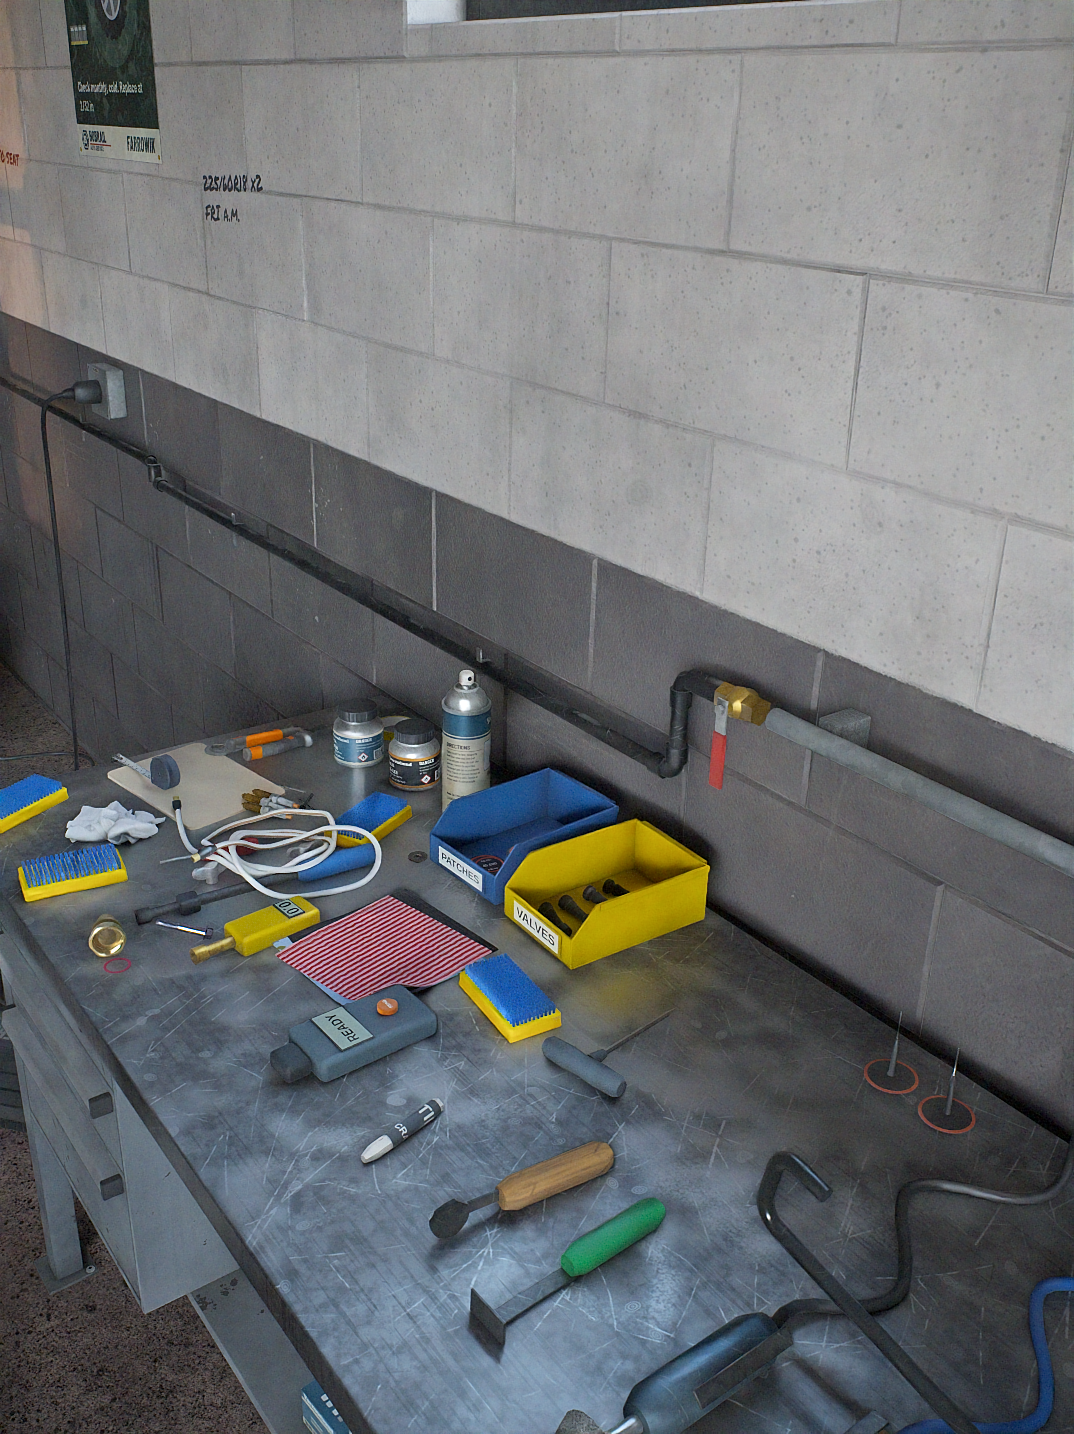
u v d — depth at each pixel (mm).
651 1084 1357
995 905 1368
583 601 1818
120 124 2723
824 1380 1043
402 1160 1249
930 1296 1121
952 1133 1303
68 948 1547
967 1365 1059
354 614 2373
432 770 1926
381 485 2192
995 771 1331
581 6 1709
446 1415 1006
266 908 1588
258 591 2689
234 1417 1965
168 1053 1381
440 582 2110
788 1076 1374
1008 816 1259
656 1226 1171
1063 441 1191
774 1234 1081
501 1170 1241
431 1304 1099
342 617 2414
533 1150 1266
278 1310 1114
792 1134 1296
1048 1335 1088
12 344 3656
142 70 2580
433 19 1877
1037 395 1201
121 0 2586
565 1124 1300
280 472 2486
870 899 1508
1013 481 1240
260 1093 1329
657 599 1692
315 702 2588
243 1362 1803
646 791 1799
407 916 1620
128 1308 2138
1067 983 1317
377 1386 1027
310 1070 1346
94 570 3513
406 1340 1066
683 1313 1098
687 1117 1314
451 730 1798
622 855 1719
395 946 1561
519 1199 1180
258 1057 1379
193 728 3170
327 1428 1663
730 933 1613
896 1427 1007
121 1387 2006
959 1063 1460
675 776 1742
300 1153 1254
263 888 1646
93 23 2720
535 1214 1192
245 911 1628
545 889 1661
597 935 1540
